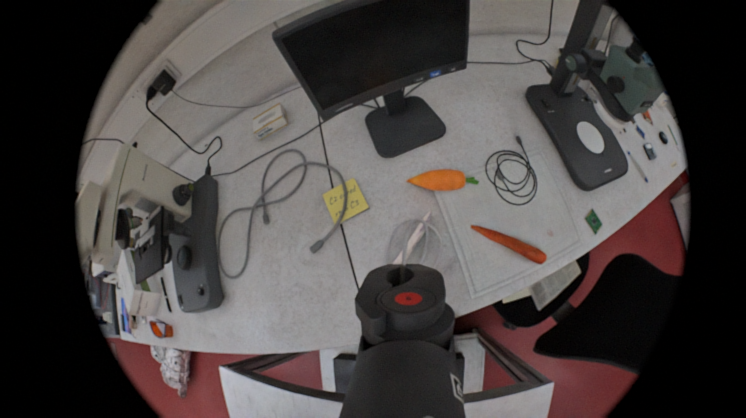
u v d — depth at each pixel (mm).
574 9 444
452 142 502
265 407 344
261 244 507
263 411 340
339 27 248
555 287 599
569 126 431
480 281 403
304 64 284
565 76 387
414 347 114
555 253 386
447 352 118
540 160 450
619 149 384
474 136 498
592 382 692
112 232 223
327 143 558
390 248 456
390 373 94
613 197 386
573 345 330
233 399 354
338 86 348
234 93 602
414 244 418
